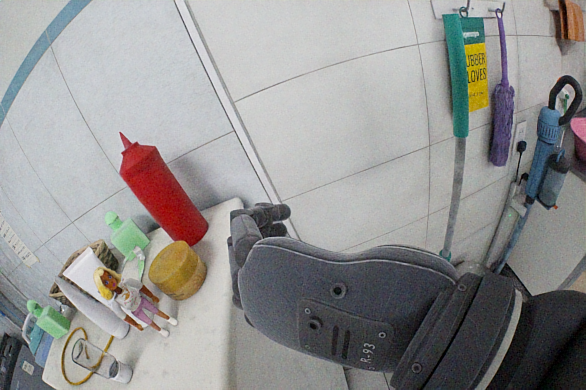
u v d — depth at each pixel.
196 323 0.253
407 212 0.618
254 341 0.296
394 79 0.404
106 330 0.231
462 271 0.776
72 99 0.304
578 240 0.403
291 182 0.509
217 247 0.366
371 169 0.519
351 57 0.374
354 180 0.529
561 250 0.502
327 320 0.079
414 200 0.596
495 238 0.808
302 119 0.432
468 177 0.582
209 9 0.291
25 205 0.394
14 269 0.540
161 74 0.333
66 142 0.348
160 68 0.326
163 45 0.304
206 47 0.330
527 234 0.725
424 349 0.051
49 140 0.330
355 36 0.351
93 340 0.258
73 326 0.297
